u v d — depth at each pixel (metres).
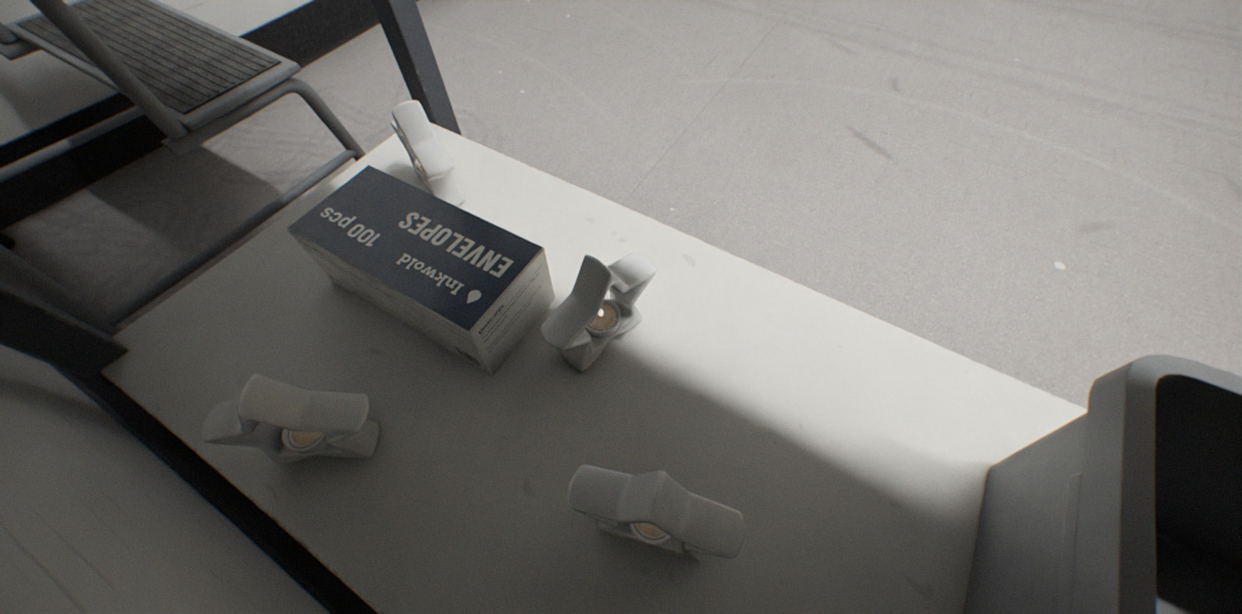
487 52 1.151
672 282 0.560
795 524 0.416
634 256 0.483
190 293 0.562
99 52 0.527
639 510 0.319
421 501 0.432
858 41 1.153
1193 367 0.307
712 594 0.389
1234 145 0.920
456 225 0.492
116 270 0.801
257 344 0.523
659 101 1.033
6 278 0.794
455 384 0.494
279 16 1.044
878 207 0.853
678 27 1.201
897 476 0.437
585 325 0.435
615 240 0.596
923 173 0.900
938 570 0.396
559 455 0.453
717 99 1.034
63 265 0.808
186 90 0.645
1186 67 1.058
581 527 0.418
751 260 0.792
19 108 0.812
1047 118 0.980
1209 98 0.998
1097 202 0.850
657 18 1.227
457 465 0.449
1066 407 0.470
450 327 0.440
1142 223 0.822
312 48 1.123
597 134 0.975
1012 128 0.966
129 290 0.778
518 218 0.619
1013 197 0.861
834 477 0.437
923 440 0.454
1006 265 0.779
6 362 0.508
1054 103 1.006
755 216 0.846
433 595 0.391
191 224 0.856
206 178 0.921
